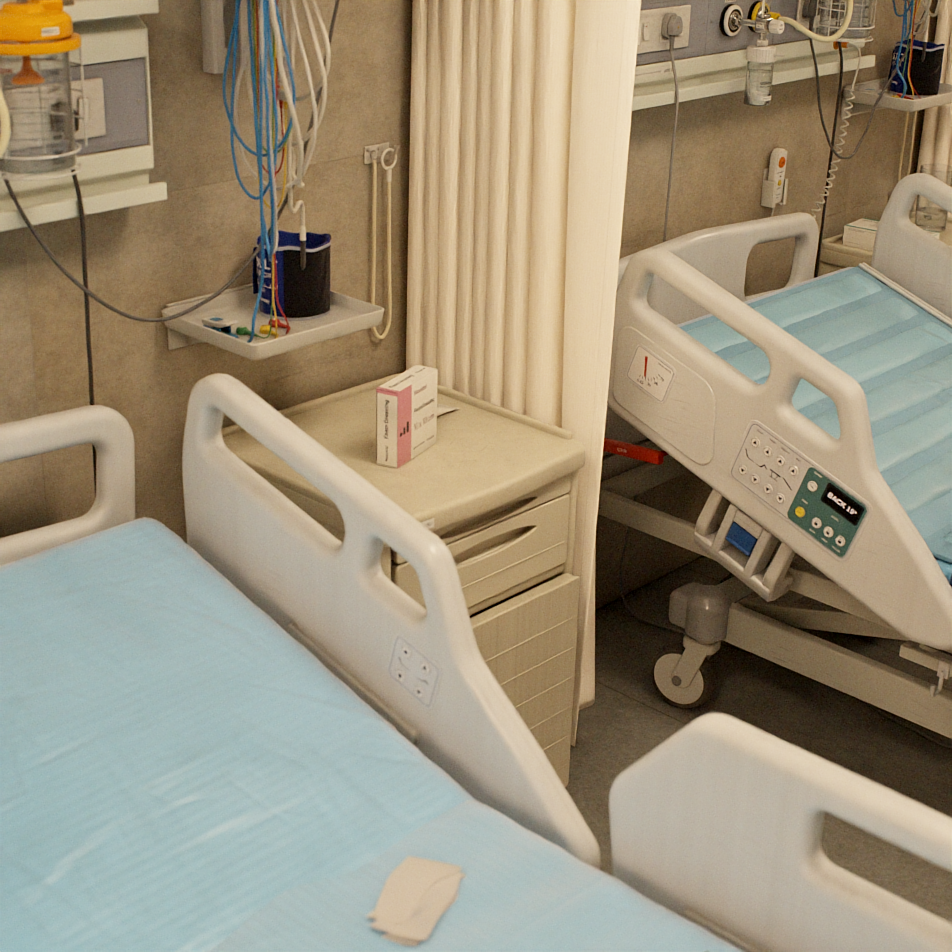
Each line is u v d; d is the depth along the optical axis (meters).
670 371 3.000
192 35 2.576
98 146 2.438
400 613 2.175
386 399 2.654
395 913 1.854
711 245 3.515
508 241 2.865
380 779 2.079
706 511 3.060
